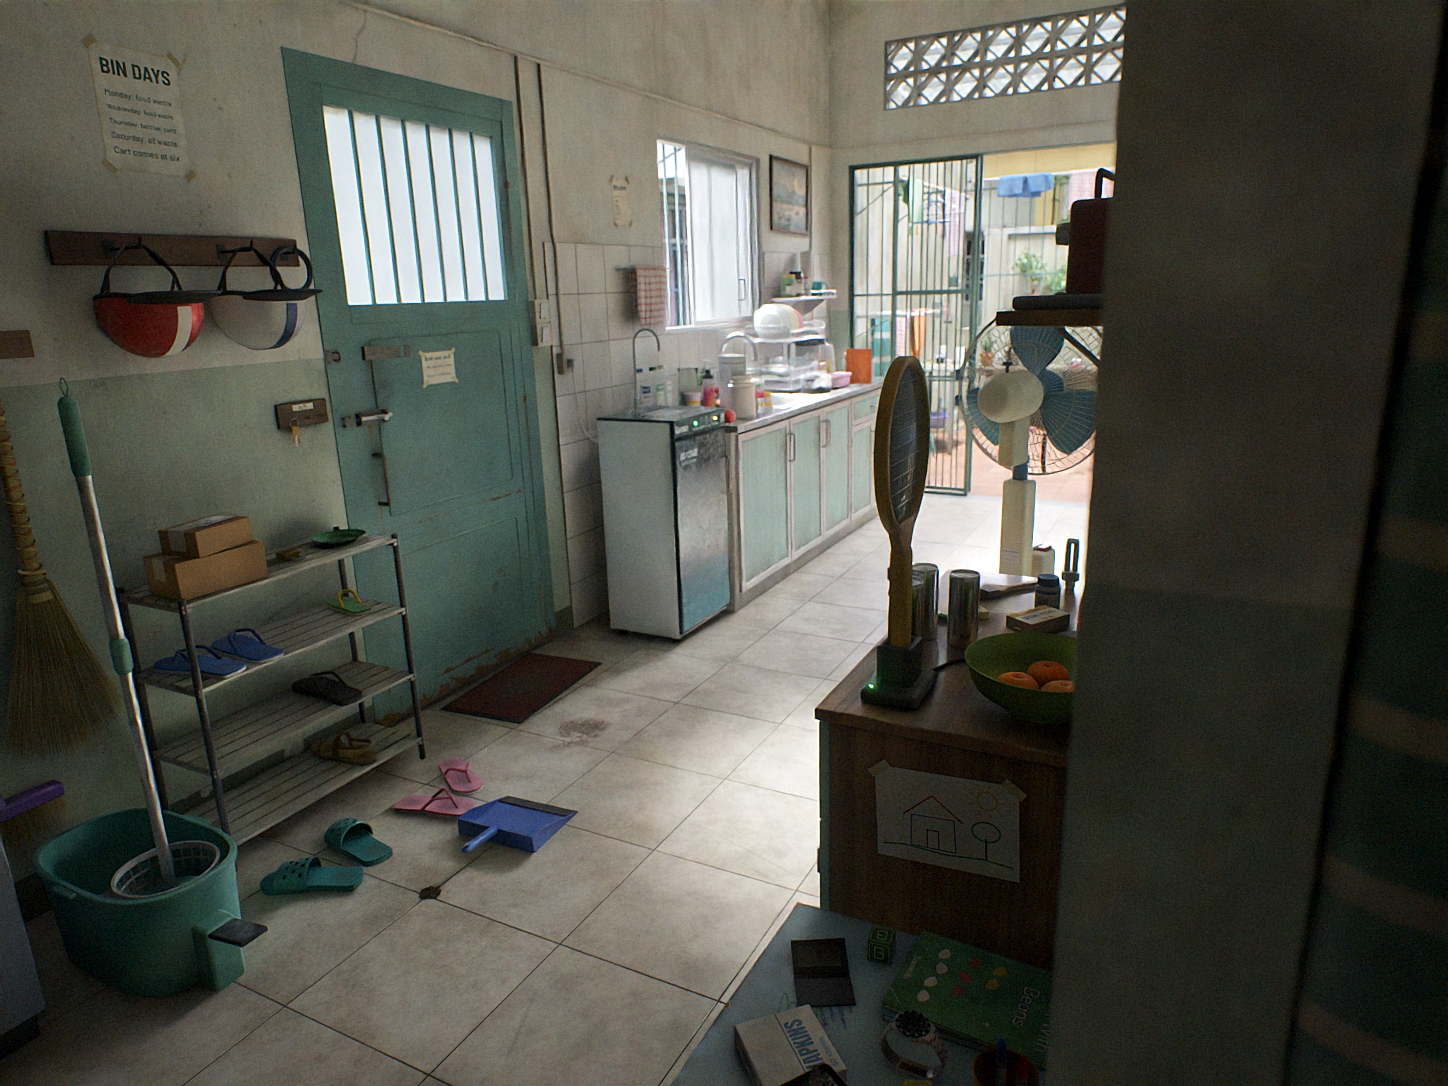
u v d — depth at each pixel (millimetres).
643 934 2106
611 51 3910
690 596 3812
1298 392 429
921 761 1361
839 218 6166
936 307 8471
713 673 3528
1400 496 421
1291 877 483
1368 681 445
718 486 3938
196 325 2200
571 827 2539
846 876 1472
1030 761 1283
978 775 1324
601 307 4004
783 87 5378
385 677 2846
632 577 3838
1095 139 5366
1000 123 5576
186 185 2388
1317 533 439
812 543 4870
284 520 2734
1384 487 432
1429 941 446
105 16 2183
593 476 4069
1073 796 527
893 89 5858
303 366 2742
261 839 2530
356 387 2920
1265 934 496
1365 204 401
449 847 2465
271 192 2599
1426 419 406
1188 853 504
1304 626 451
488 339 3427
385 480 3001
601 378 4053
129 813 2224
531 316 3604
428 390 3190
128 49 2233
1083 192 7720
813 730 3051
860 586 4492
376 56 2866
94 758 2320
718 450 3907
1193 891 508
